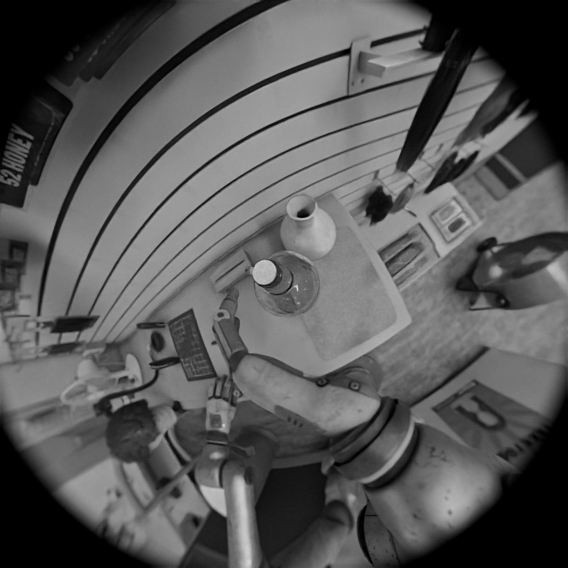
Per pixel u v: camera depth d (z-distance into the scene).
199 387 0.522
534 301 0.353
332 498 0.290
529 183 0.665
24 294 0.144
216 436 0.273
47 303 0.200
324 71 0.128
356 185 0.492
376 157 0.374
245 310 0.509
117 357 0.697
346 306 0.428
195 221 0.345
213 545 0.372
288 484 0.774
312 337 0.441
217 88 0.117
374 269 0.418
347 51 0.107
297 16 0.064
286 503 0.604
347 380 0.086
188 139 0.168
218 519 0.544
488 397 0.462
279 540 0.373
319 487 0.663
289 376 0.097
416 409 0.817
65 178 0.097
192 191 0.266
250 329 0.496
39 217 0.101
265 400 0.096
